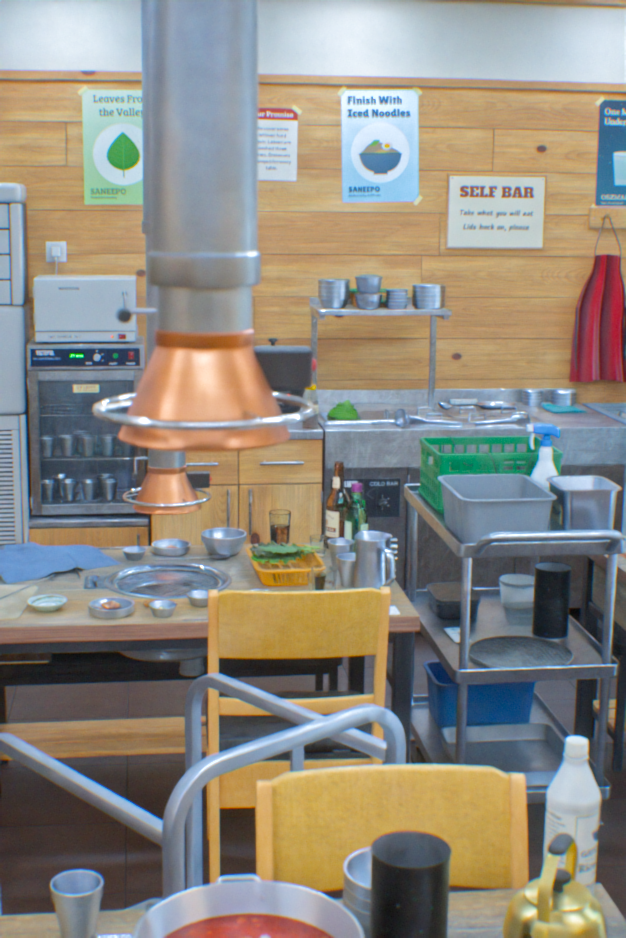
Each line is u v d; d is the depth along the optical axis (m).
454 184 5.729
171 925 1.615
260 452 5.161
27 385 5.294
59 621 3.217
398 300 5.371
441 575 5.351
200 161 1.306
